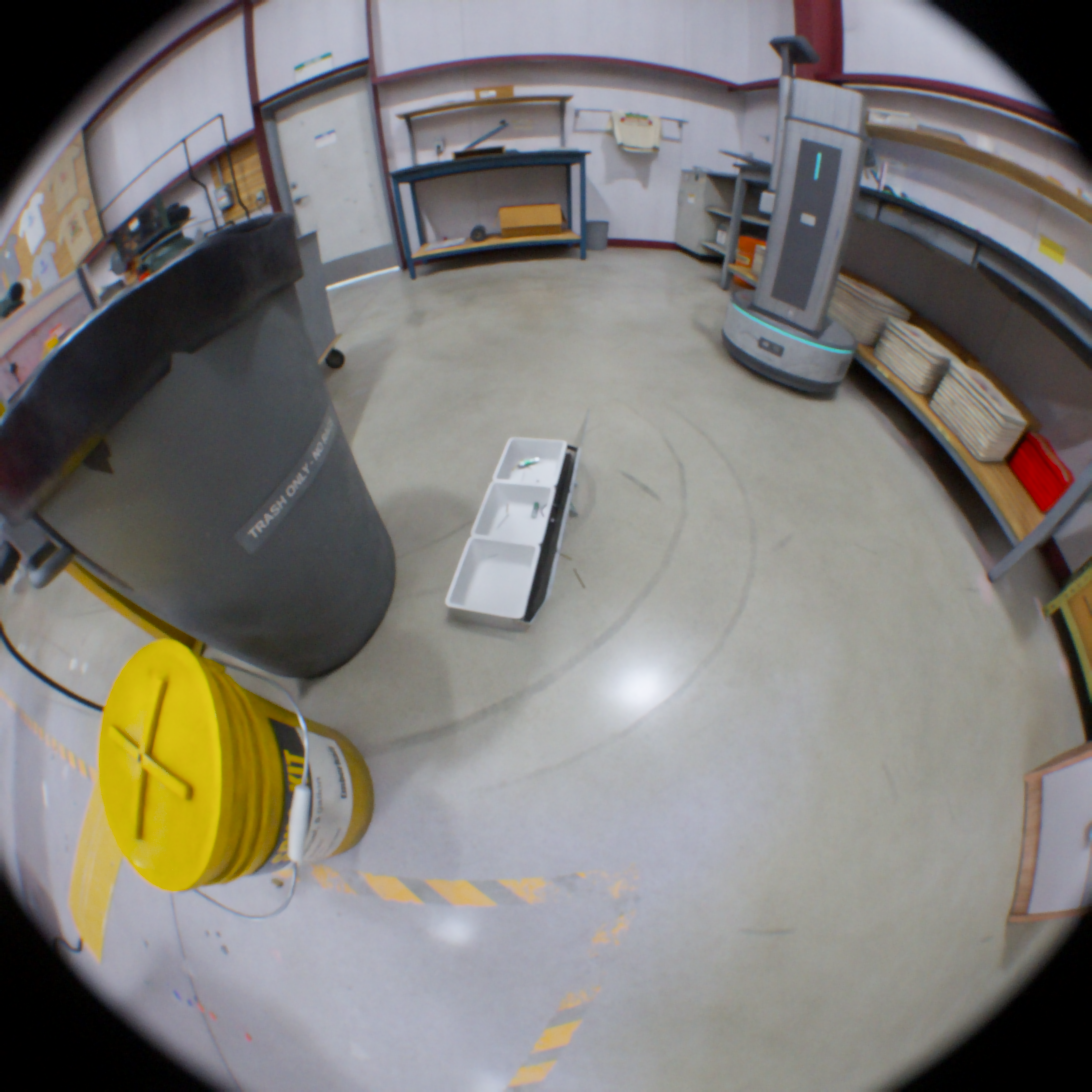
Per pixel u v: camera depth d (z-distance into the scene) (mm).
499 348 1366
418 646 657
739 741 530
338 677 613
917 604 643
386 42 823
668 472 913
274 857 232
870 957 190
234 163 1229
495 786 508
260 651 459
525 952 328
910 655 572
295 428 371
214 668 300
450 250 2156
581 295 1775
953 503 843
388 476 937
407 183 1912
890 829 363
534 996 270
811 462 942
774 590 702
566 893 397
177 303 159
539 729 567
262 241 222
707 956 297
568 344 1367
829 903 308
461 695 602
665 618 680
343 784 405
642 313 1600
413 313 1748
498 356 1321
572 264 2276
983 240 322
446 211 2331
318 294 1069
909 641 592
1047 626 492
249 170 1365
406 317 1717
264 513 351
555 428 1028
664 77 1362
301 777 319
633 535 798
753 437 1004
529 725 571
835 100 325
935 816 340
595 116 1734
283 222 250
